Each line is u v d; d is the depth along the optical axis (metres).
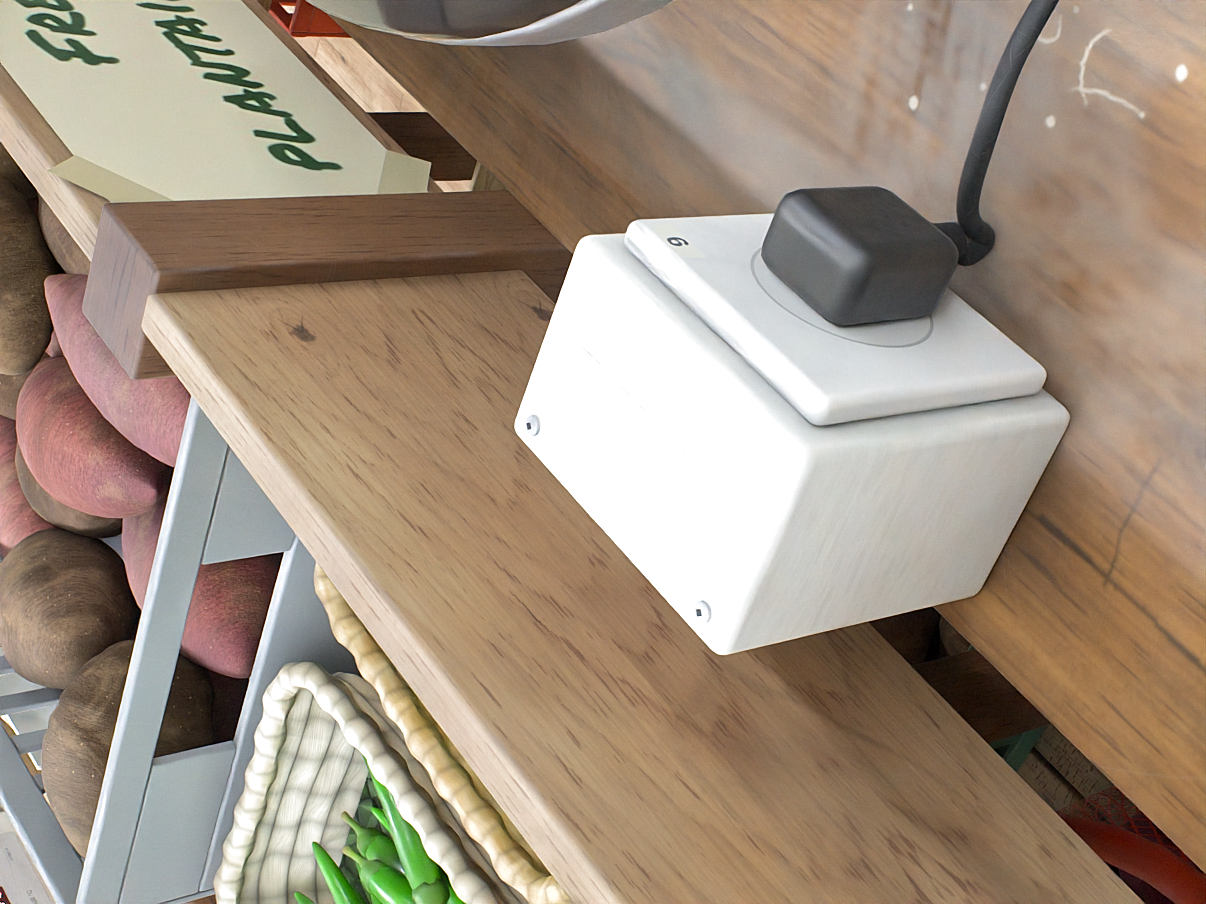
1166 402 0.503
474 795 0.688
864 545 0.500
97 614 0.889
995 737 1.256
